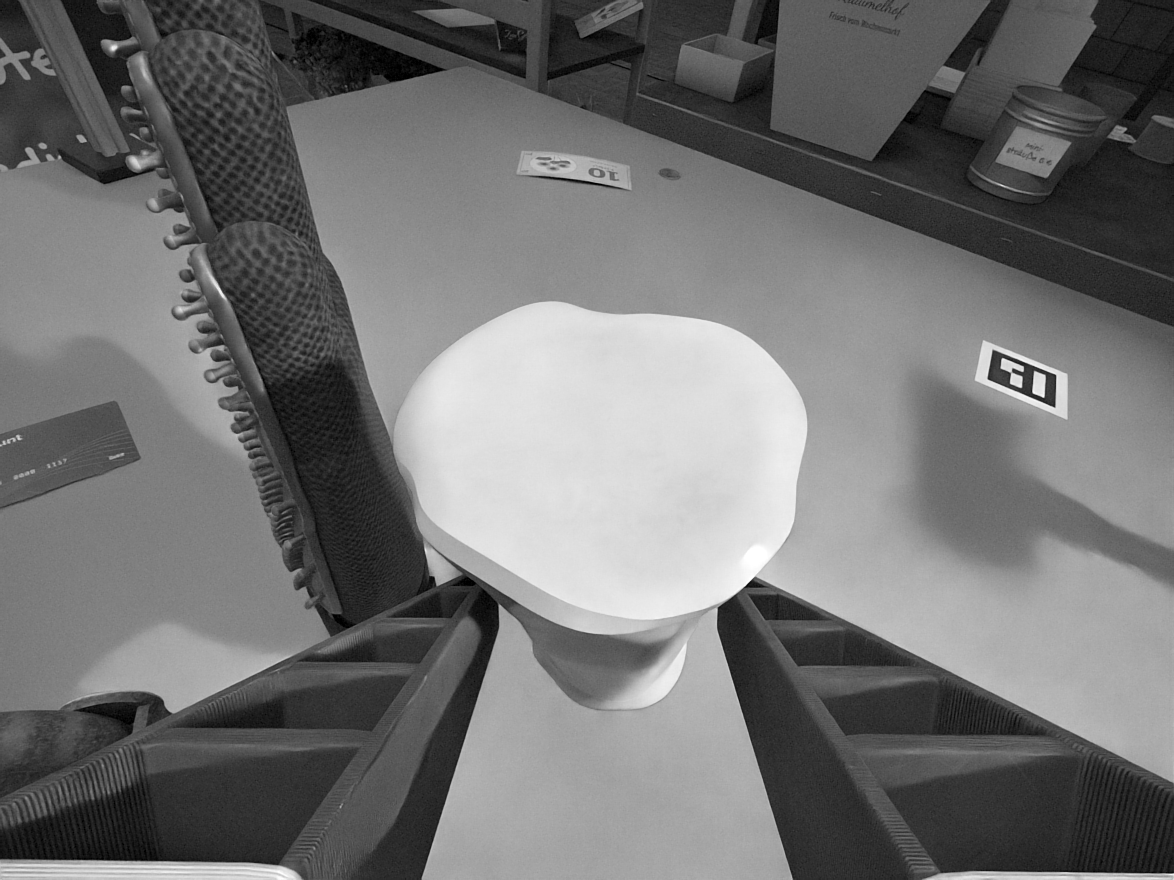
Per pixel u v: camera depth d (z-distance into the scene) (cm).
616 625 6.4
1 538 26.4
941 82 104.1
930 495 36.6
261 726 7.0
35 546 26.4
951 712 7.0
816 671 7.3
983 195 69.9
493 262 48.3
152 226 45.0
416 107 69.6
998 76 80.9
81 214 44.8
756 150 75.2
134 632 24.5
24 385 32.6
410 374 37.6
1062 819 5.8
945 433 41.1
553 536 7.0
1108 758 5.5
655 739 24.4
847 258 57.9
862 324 49.6
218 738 5.8
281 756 5.8
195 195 10.5
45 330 35.8
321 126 62.1
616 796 22.8
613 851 21.5
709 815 22.8
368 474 15.3
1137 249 64.8
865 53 64.9
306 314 10.9
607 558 6.8
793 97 71.9
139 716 15.3
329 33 154.1
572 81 367.2
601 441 8.1
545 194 58.3
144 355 35.5
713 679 26.5
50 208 44.8
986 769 5.7
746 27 102.5
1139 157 92.1
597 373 8.8
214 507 29.0
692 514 7.2
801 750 6.6
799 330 47.6
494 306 44.0
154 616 25.0
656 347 8.8
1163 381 50.1
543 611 6.6
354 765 5.4
